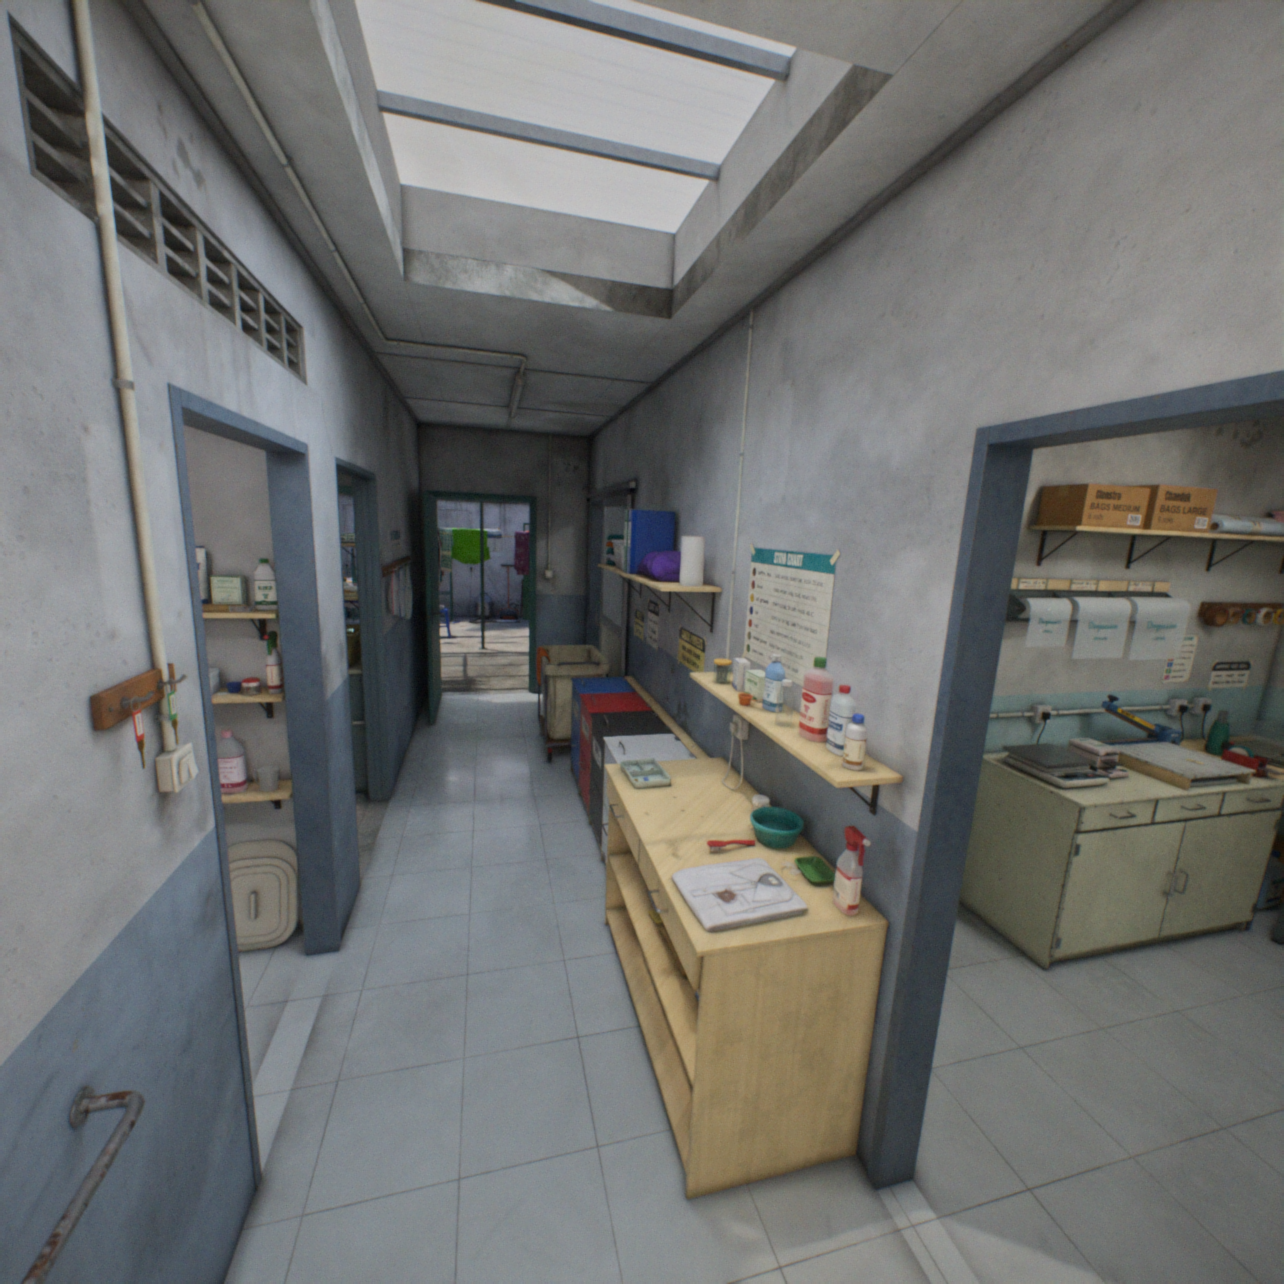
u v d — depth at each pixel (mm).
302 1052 2047
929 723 1474
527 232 2389
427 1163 1712
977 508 1319
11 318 813
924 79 1188
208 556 2286
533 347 3105
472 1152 1747
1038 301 1174
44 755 866
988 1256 1547
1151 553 2998
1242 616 3203
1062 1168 1775
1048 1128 1895
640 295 2548
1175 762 2756
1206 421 970
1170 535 2752
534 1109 1884
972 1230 1604
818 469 1954
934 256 1443
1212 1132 1905
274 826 2549
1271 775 2840
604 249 2474
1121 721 3183
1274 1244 1603
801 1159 1731
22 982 821
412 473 5302
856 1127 1764
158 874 1161
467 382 3953
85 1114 938
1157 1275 1523
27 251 843
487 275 2384
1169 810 2577
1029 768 2707
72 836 922
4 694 795
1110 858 2539
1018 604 2735
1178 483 2951
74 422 936
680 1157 1759
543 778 4341
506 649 8710
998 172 1262
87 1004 953
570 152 2045
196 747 1318
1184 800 2590
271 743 2480
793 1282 1476
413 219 2280
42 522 866
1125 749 2905
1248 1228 1638
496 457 5944
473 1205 1612
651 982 2319
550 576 6279
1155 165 968
